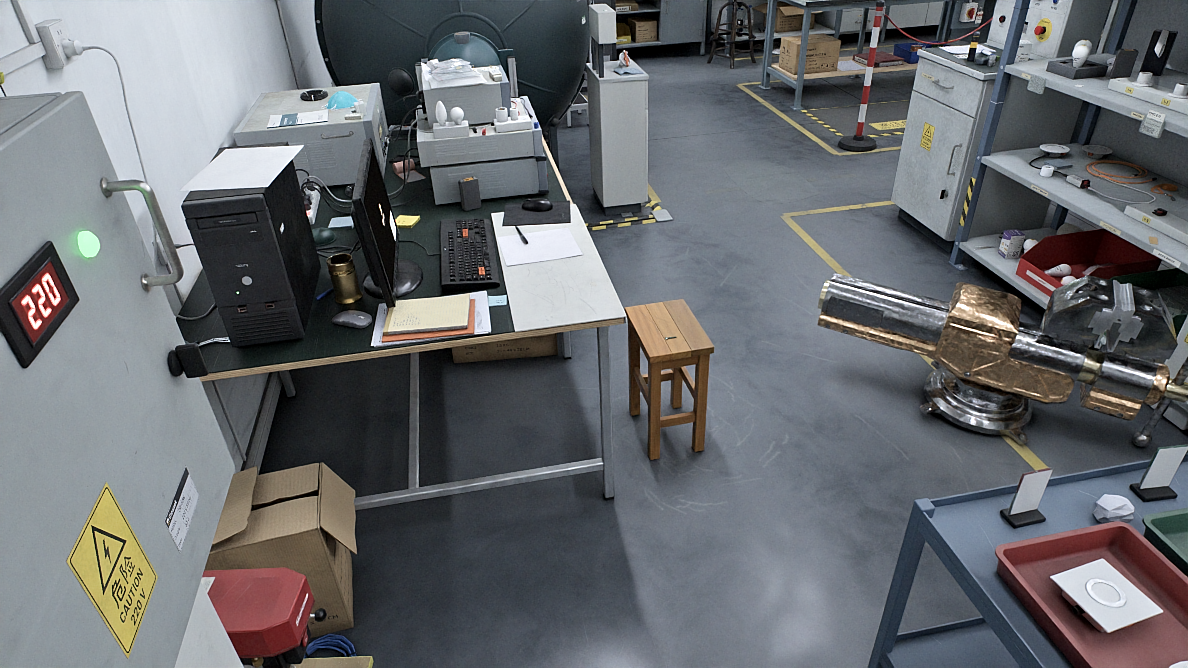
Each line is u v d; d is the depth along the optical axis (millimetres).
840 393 2858
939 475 2472
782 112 5867
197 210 1687
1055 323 2405
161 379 746
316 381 3055
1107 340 2399
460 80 2495
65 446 565
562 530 2333
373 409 2885
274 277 1808
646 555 2238
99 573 587
